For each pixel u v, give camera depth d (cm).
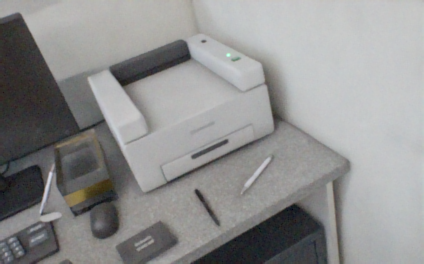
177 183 93.5
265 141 99.3
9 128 97.5
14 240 87.7
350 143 83.8
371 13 63.0
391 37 61.6
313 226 103.5
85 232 86.8
